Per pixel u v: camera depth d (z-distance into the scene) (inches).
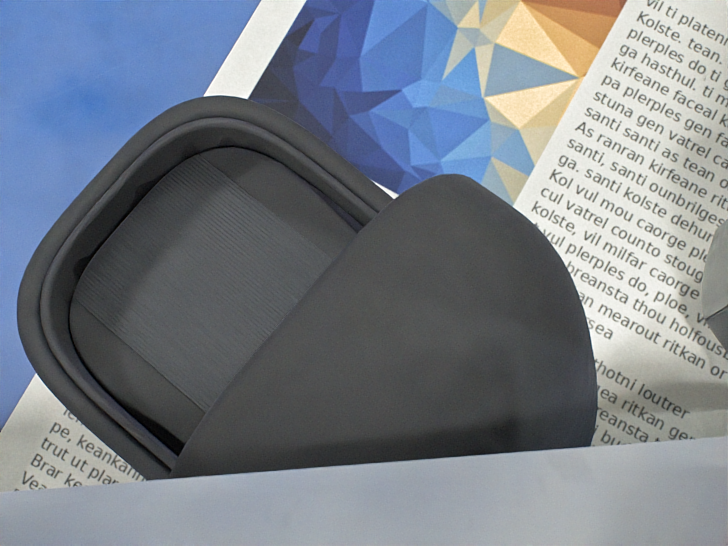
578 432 6.58
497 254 5.98
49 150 9.53
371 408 5.74
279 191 8.93
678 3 9.63
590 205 9.37
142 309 8.82
